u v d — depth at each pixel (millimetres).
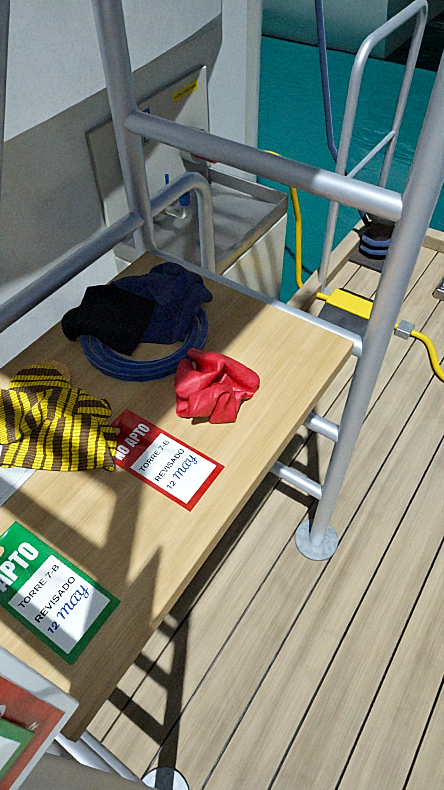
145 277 1013
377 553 1680
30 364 935
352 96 1779
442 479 1842
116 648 649
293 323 1002
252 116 2324
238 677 1465
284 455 1911
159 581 699
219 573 1645
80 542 734
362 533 1722
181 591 719
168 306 959
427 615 1562
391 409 2035
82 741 872
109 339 947
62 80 1335
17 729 299
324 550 1675
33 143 1450
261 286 2186
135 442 833
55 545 732
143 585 696
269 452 822
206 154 897
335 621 1553
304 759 1350
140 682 1463
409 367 2168
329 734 1382
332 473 1335
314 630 1539
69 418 831
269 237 2041
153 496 777
